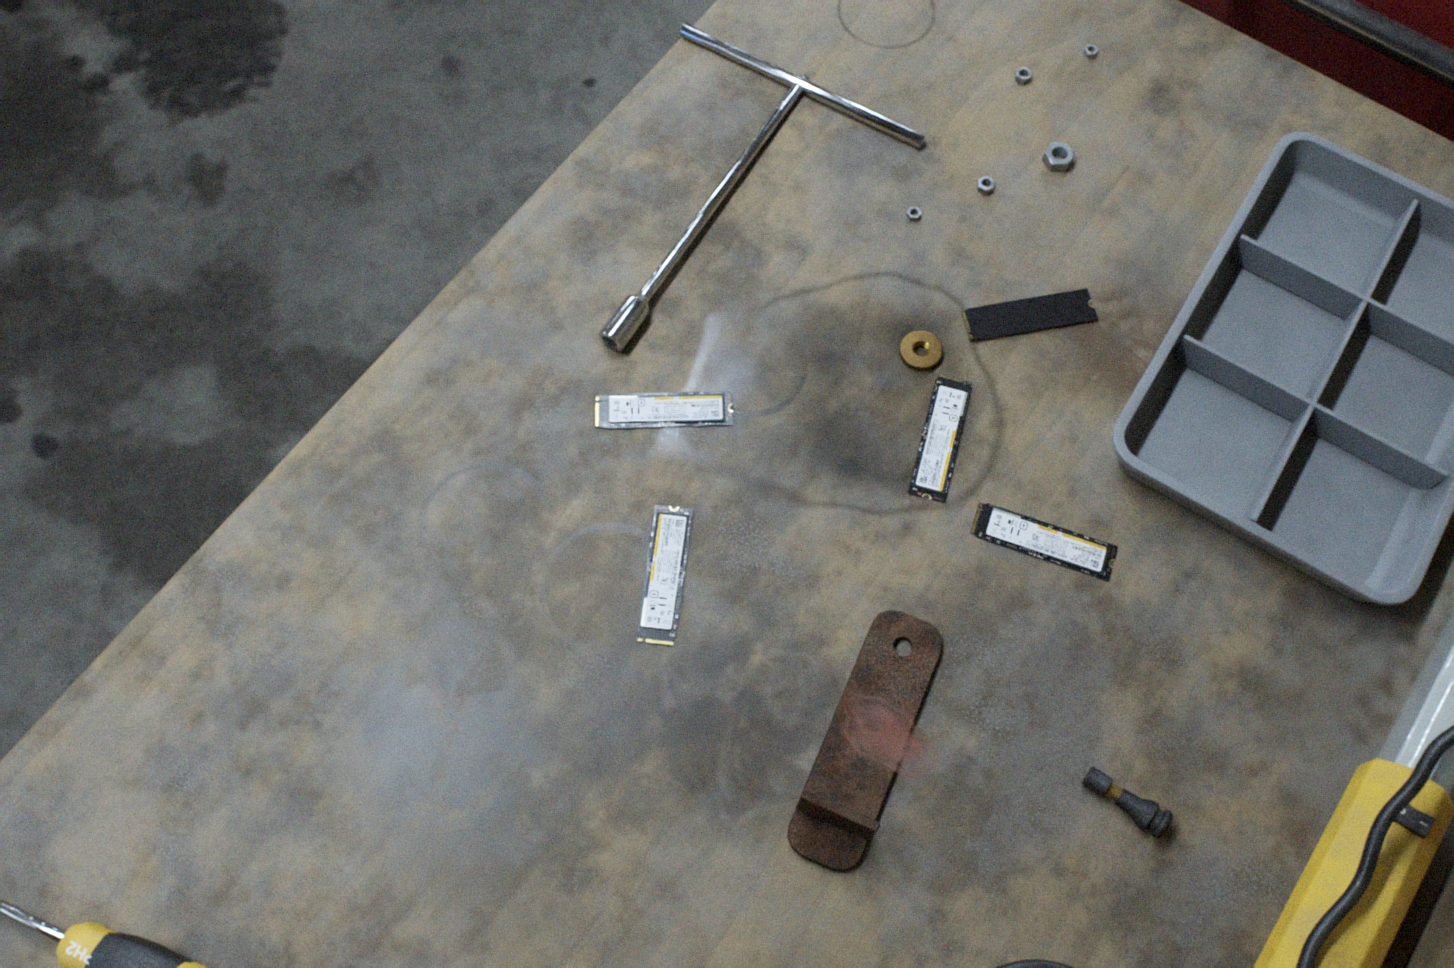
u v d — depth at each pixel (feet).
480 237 5.949
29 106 6.244
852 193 2.582
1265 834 2.083
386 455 2.346
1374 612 2.235
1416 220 2.523
